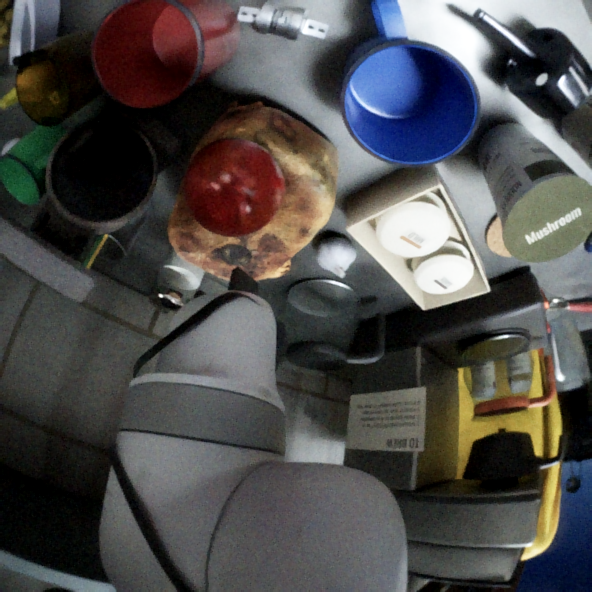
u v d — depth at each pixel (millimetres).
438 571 200
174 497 65
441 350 446
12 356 243
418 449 331
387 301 465
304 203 193
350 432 439
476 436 703
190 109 215
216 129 163
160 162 245
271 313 138
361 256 375
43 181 213
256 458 87
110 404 327
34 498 156
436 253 308
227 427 87
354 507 56
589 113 89
